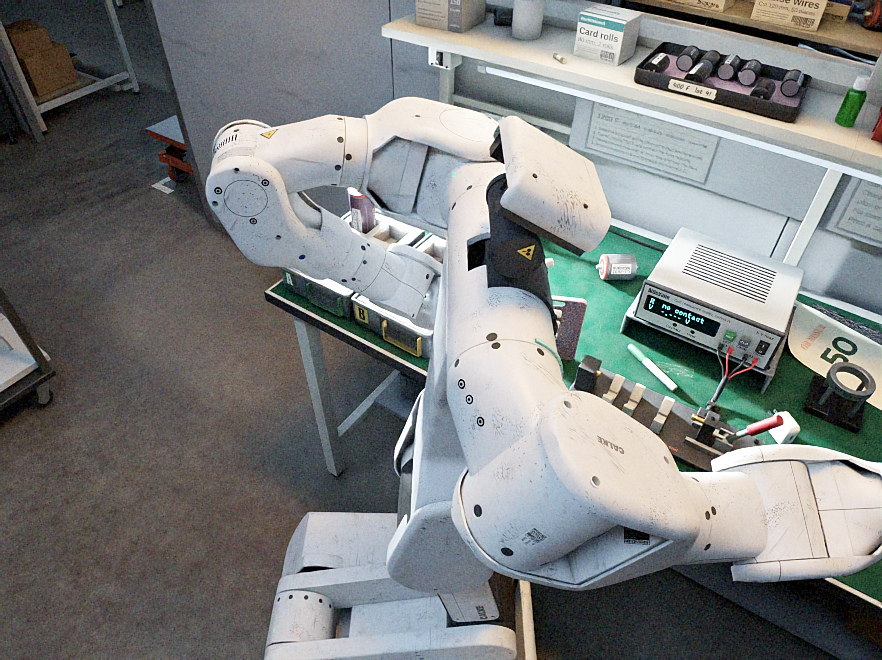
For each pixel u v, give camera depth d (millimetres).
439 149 715
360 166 720
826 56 1170
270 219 722
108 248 2829
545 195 483
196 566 1729
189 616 1625
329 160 707
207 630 1599
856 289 1381
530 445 445
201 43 2192
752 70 1101
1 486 1899
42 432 2058
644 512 423
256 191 693
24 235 2905
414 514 761
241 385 2228
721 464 595
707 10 1314
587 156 1586
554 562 512
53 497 1876
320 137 701
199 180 2769
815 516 550
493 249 526
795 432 1064
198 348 2361
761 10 1259
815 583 927
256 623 1617
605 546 494
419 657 1170
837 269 1380
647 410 1135
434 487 753
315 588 1313
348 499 1897
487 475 477
